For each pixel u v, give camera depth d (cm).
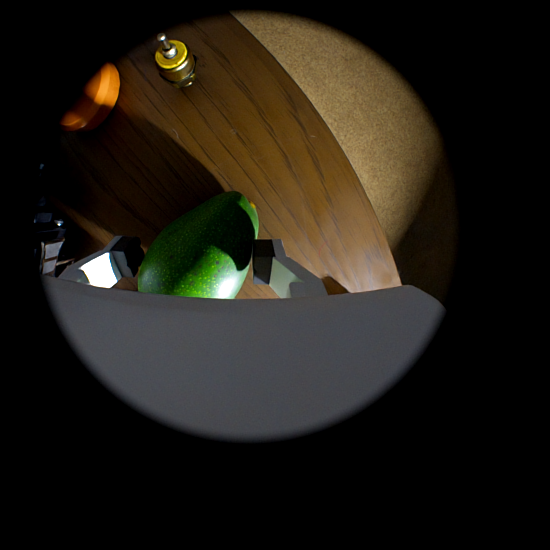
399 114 93.0
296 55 81.1
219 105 11.1
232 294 9.6
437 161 103.8
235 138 11.8
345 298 5.3
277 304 5.2
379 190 107.3
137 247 9.7
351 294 5.4
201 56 9.9
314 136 12.1
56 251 9.5
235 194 10.4
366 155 100.3
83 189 11.7
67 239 12.7
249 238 10.1
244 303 5.2
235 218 9.7
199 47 9.6
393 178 105.6
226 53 9.9
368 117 93.4
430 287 140.9
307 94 88.5
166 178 12.2
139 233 13.1
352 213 13.9
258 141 12.0
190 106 10.9
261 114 11.4
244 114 11.4
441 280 140.8
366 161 101.4
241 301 5.3
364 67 83.6
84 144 10.8
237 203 10.1
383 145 98.9
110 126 10.7
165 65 7.3
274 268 8.6
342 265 15.2
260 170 12.5
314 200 13.4
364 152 99.7
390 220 114.1
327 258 14.9
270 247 9.1
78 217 12.3
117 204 12.4
